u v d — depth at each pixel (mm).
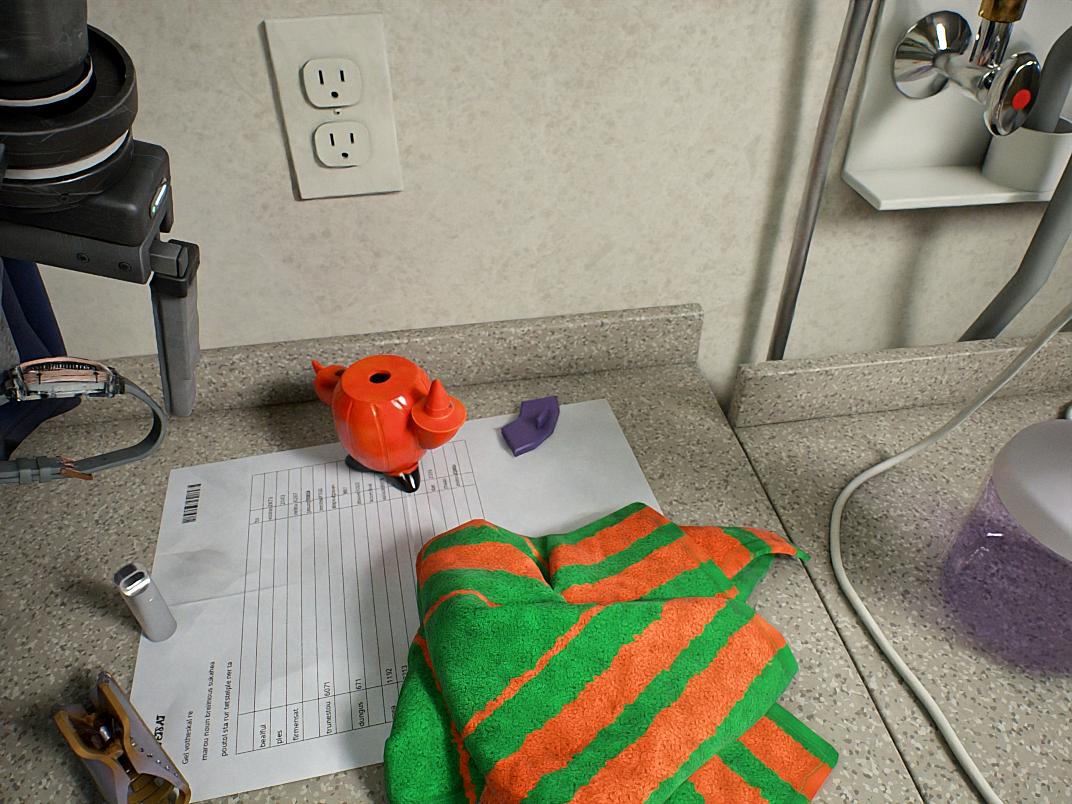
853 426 558
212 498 506
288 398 581
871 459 530
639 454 537
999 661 403
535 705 348
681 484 514
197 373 554
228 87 447
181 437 555
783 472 521
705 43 474
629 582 415
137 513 496
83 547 473
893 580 448
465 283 561
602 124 499
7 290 419
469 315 580
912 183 523
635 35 465
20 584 450
